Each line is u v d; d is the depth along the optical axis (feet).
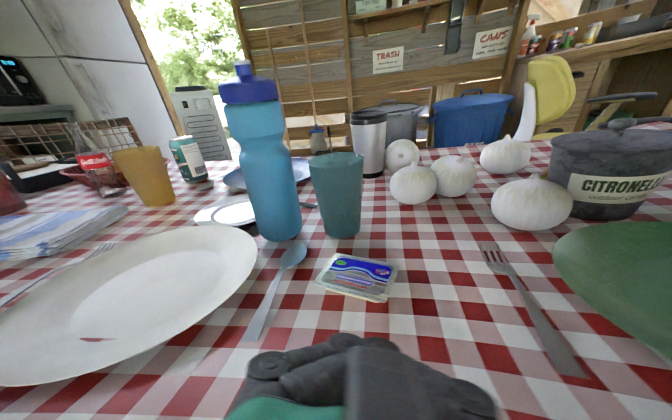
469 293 1.000
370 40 7.827
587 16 7.105
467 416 0.280
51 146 7.900
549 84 3.758
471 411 0.291
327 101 9.164
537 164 2.072
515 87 7.451
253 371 0.314
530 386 0.706
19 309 1.103
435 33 7.557
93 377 0.841
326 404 0.292
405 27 7.586
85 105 7.412
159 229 1.729
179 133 10.267
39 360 0.901
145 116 8.733
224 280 1.164
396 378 0.188
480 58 7.675
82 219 1.853
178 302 1.098
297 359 0.339
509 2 7.106
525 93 4.292
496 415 0.292
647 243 1.123
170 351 0.895
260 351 0.853
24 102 7.042
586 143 1.284
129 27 8.496
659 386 0.715
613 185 1.245
